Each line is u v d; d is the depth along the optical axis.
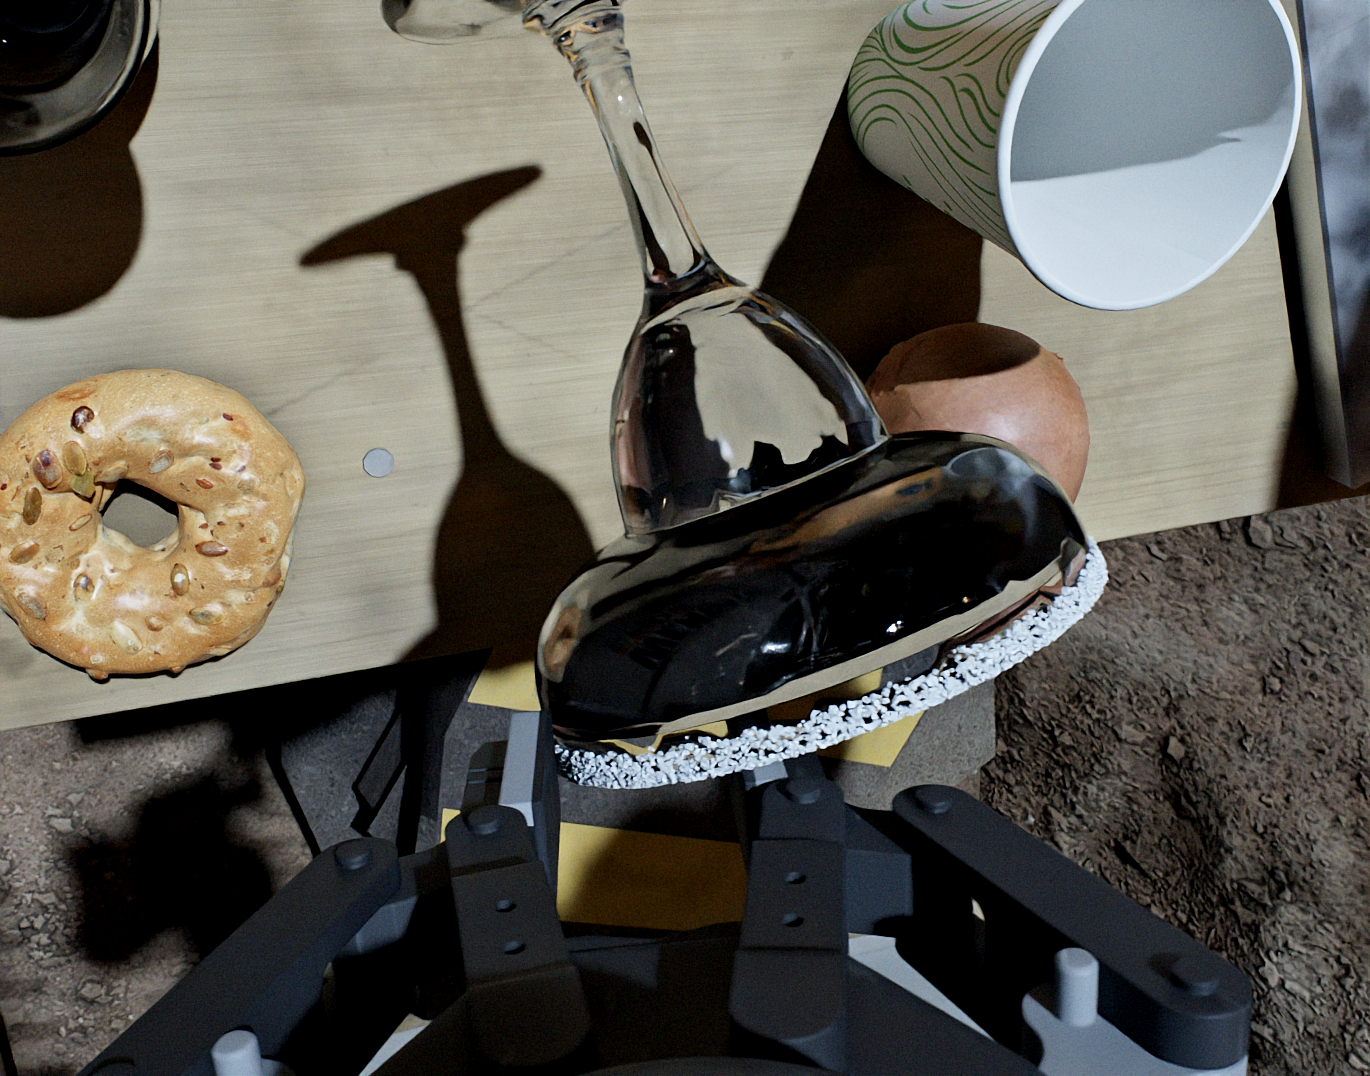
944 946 0.183
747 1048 0.130
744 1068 0.099
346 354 0.363
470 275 0.365
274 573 0.357
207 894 1.349
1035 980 0.159
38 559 0.338
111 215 0.331
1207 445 0.473
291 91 0.332
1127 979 0.144
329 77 0.333
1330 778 1.316
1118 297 0.307
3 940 1.300
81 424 0.323
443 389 0.376
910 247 0.403
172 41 0.319
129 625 0.349
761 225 0.385
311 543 0.383
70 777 1.250
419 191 0.352
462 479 0.389
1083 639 1.439
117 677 0.382
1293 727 1.325
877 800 1.174
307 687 1.176
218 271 0.344
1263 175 0.307
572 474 0.400
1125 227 0.335
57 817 1.263
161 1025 0.148
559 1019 0.133
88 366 0.344
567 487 0.401
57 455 0.324
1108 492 0.468
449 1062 0.140
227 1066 0.143
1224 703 1.368
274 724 1.215
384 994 0.181
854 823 0.190
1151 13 0.318
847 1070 0.133
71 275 0.334
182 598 0.351
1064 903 0.158
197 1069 0.142
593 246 0.372
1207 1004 0.139
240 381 0.358
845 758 1.141
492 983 0.140
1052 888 0.162
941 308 0.416
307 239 0.348
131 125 0.324
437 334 0.369
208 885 1.346
